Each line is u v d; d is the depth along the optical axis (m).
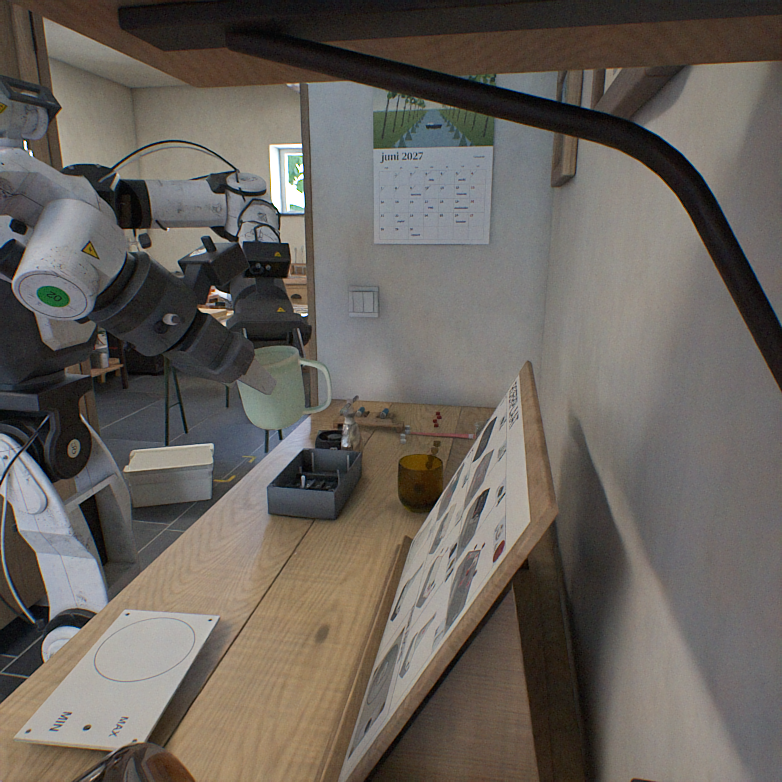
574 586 0.732
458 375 1.618
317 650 0.681
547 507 0.370
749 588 0.239
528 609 0.742
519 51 0.216
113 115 5.546
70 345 0.920
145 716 0.561
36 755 0.544
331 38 0.183
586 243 0.788
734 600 0.253
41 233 0.524
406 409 1.600
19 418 0.937
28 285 0.509
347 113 1.495
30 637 1.966
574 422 0.815
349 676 0.641
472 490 0.641
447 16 0.164
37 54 1.827
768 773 0.215
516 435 0.578
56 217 0.536
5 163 0.507
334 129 1.511
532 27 0.173
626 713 0.433
